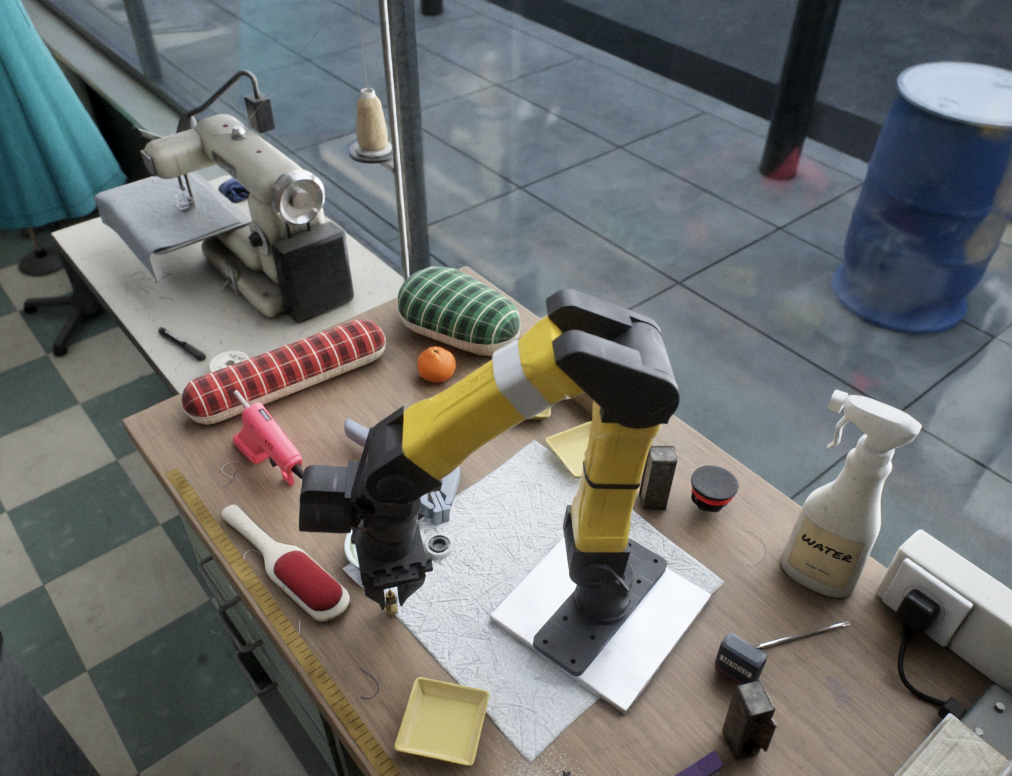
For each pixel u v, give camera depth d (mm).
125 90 2822
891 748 917
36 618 2057
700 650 1002
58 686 1928
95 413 2583
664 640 999
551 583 1056
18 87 2251
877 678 977
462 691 944
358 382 1345
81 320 2920
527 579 1060
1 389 2659
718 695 960
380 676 974
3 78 2227
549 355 724
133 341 1673
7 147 2301
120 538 2236
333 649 999
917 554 989
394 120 1449
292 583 1037
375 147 1522
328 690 960
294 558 1062
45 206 2418
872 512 960
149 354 1609
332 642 1006
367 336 1342
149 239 1677
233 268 1708
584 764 901
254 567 1084
